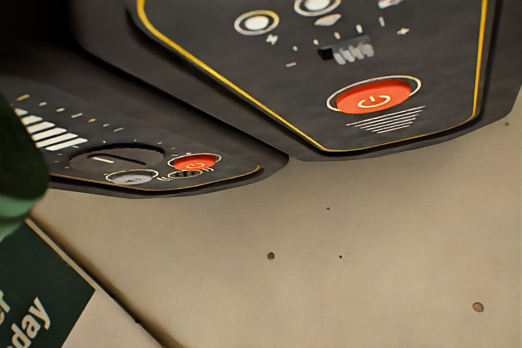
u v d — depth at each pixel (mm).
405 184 165
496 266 152
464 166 159
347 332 166
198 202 193
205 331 185
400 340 159
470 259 155
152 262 197
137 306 197
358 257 168
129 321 195
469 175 158
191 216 194
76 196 216
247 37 73
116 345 196
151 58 71
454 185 159
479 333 151
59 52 69
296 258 176
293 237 177
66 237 215
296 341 172
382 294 163
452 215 158
